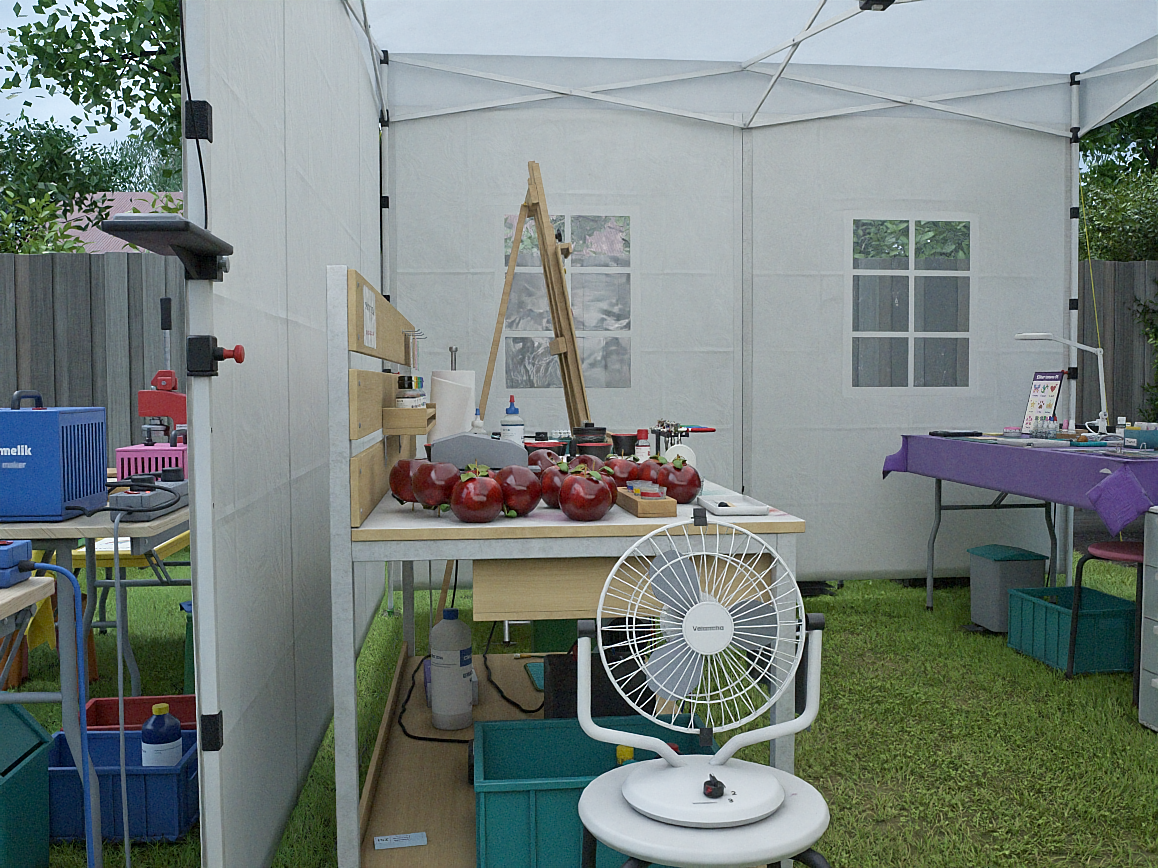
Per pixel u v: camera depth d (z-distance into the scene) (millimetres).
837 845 2186
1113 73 4298
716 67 4478
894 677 3433
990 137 4597
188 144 1354
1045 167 4630
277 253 2043
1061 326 4671
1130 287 6570
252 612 1770
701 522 1302
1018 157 4615
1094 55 4426
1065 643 3435
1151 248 6765
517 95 4401
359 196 3536
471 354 4417
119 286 5961
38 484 1705
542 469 1958
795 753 2726
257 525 1823
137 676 3008
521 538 1521
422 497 1592
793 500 4587
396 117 4317
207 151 1362
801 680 1724
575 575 1561
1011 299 4642
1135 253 6952
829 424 4587
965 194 4598
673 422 2740
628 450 2948
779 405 4560
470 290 4404
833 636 3931
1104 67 4444
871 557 4631
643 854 1172
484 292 4410
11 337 5914
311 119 2479
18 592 1133
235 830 1626
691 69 4468
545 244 3317
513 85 4397
